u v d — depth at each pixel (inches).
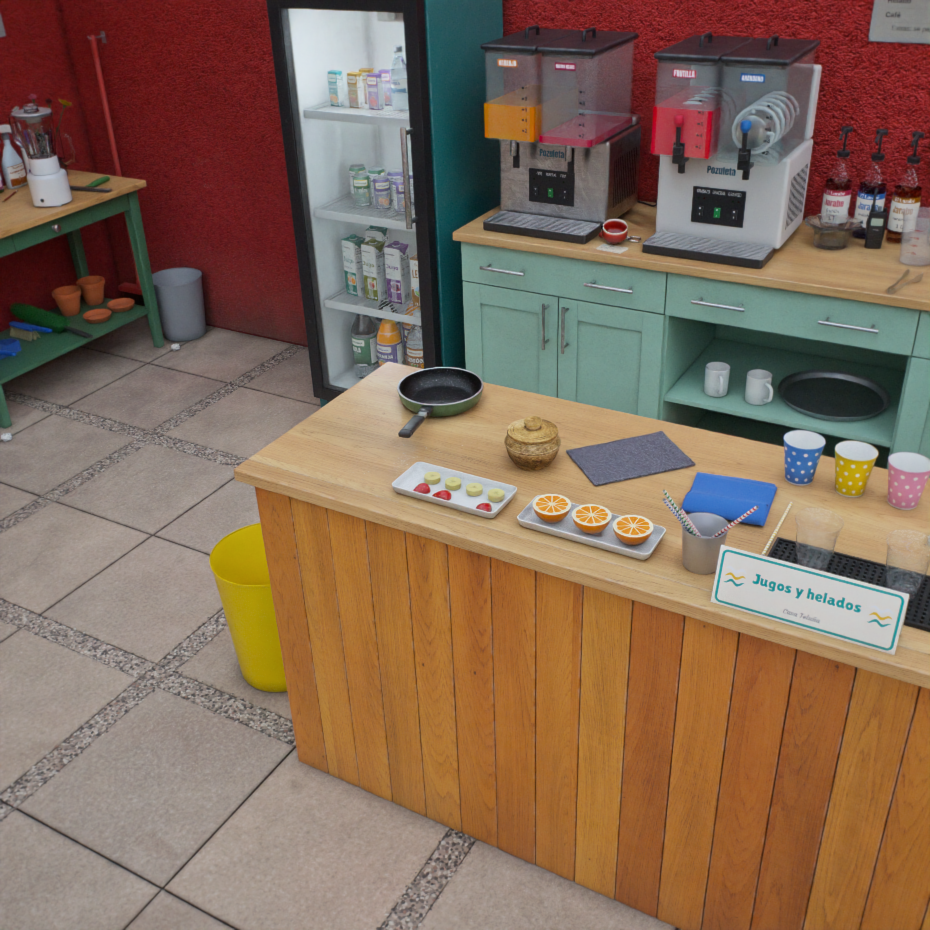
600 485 83.73
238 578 117.61
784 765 74.44
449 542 79.14
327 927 90.18
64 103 185.19
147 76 186.19
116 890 94.25
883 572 72.25
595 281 134.33
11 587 134.61
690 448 88.31
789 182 124.49
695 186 129.28
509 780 90.97
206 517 147.35
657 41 138.85
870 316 118.82
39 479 158.19
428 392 98.88
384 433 92.58
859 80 128.82
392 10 130.11
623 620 75.77
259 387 183.08
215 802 102.64
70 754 108.86
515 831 93.92
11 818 101.85
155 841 98.81
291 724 111.55
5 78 182.98
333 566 89.68
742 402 135.98
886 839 72.93
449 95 139.55
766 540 76.33
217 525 145.47
